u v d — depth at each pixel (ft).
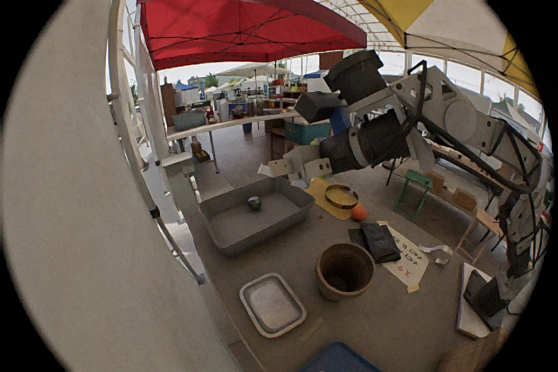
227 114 4.617
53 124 0.299
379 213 1.615
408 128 0.387
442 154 3.675
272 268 1.165
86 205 0.616
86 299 0.309
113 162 1.120
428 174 4.780
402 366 0.366
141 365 0.312
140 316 0.668
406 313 0.681
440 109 0.309
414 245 1.168
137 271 1.017
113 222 0.942
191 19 5.033
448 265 0.864
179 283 1.891
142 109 2.799
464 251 2.509
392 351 0.487
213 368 0.945
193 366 0.721
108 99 1.027
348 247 0.964
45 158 0.267
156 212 1.958
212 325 2.127
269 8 5.900
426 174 4.865
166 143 10.805
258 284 1.020
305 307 0.837
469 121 0.247
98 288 0.441
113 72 0.937
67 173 0.447
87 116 0.693
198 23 6.320
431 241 1.154
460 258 0.861
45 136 0.252
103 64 0.766
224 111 4.512
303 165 0.670
